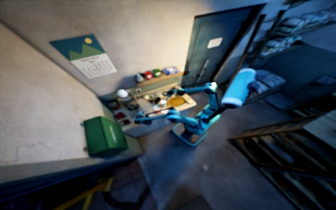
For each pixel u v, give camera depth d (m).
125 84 1.417
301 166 1.397
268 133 1.259
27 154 0.375
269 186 1.670
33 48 0.726
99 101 1.356
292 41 1.750
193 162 1.911
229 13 1.170
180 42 1.162
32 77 0.582
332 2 1.556
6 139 0.346
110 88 1.376
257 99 2.670
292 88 2.534
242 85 0.549
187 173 1.816
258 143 1.499
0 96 0.396
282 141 1.236
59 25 0.690
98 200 1.654
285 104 2.482
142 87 1.619
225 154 1.968
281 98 2.591
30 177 0.351
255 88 0.530
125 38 0.912
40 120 0.488
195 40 1.315
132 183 1.765
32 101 0.504
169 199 1.626
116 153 1.000
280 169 1.392
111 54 0.988
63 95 0.745
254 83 0.535
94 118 0.801
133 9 0.761
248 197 1.603
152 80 1.337
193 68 1.832
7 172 0.306
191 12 0.930
